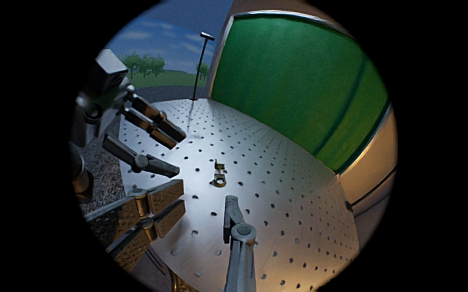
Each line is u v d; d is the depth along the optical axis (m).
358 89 0.175
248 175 0.246
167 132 0.115
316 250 0.086
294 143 0.584
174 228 0.100
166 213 0.055
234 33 0.429
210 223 0.129
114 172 0.502
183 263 0.059
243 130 0.467
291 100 0.512
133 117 0.076
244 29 0.378
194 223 0.120
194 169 0.210
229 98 0.770
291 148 0.491
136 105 0.068
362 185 0.358
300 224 0.152
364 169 0.341
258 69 0.523
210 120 0.452
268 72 0.503
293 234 0.129
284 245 0.109
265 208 0.178
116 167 0.551
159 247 0.064
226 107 0.758
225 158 0.273
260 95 0.618
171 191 0.065
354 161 0.309
